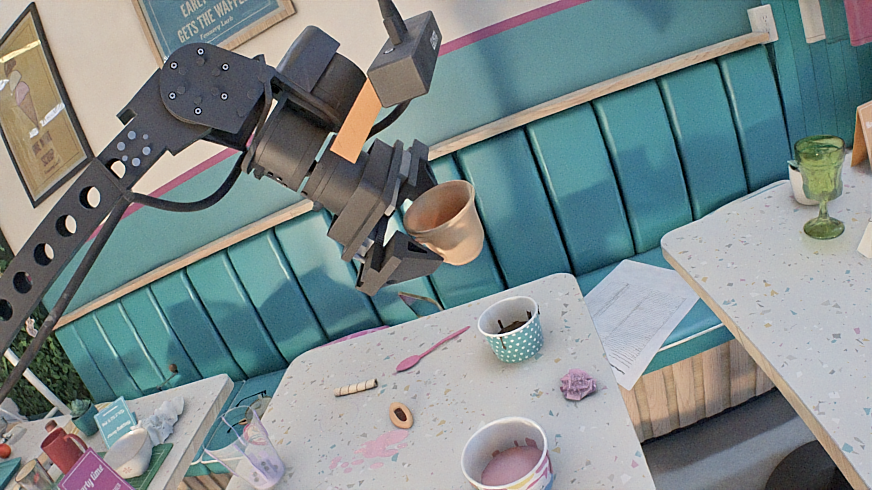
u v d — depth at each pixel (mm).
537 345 641
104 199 258
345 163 338
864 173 626
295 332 1479
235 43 1217
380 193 325
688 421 1049
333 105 337
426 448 551
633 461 410
